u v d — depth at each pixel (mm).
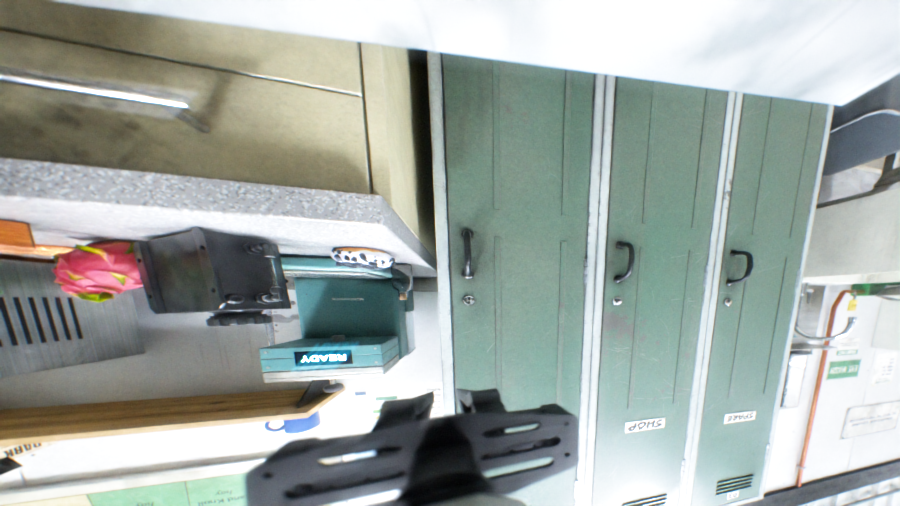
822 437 1587
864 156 769
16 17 202
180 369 733
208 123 239
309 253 417
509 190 439
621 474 605
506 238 450
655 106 480
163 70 227
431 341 898
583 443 562
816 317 1392
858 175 1306
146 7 125
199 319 726
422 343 891
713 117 517
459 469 96
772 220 599
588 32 135
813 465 1610
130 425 577
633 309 541
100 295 337
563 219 471
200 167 243
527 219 455
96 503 723
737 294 608
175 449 759
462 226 429
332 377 473
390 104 291
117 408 664
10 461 340
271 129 252
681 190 525
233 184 221
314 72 253
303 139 259
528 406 514
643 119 480
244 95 243
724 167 543
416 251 417
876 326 1543
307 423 724
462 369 467
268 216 231
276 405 690
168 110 211
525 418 139
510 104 418
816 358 1451
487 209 435
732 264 590
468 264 402
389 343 535
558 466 146
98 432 551
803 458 1530
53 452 691
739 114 531
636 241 517
